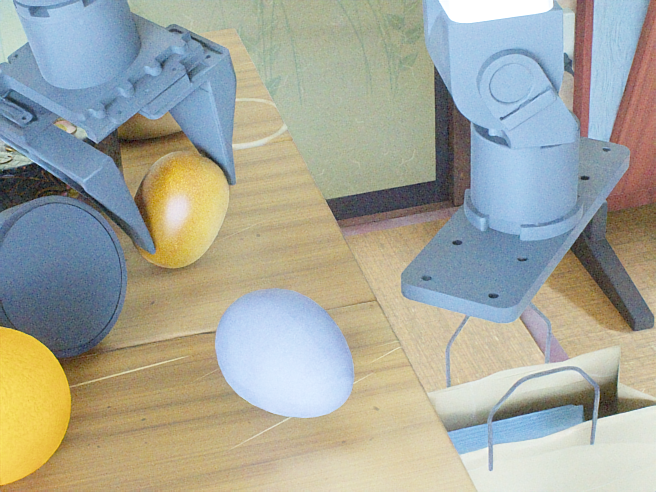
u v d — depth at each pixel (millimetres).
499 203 795
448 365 1306
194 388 718
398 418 687
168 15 1952
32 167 822
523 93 742
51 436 637
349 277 796
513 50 731
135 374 731
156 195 785
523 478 1265
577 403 1374
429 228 2153
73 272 731
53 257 724
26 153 776
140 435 688
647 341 1872
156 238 788
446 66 745
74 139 748
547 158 774
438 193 2209
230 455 672
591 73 1914
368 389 708
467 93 744
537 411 1367
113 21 722
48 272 721
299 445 675
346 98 2086
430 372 1848
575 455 1272
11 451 623
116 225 862
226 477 658
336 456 666
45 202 724
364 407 696
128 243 843
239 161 921
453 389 1319
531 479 1268
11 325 706
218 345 684
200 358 740
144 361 740
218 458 670
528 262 778
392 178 2176
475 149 795
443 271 776
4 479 637
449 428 1347
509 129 745
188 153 796
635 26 1891
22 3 706
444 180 2200
